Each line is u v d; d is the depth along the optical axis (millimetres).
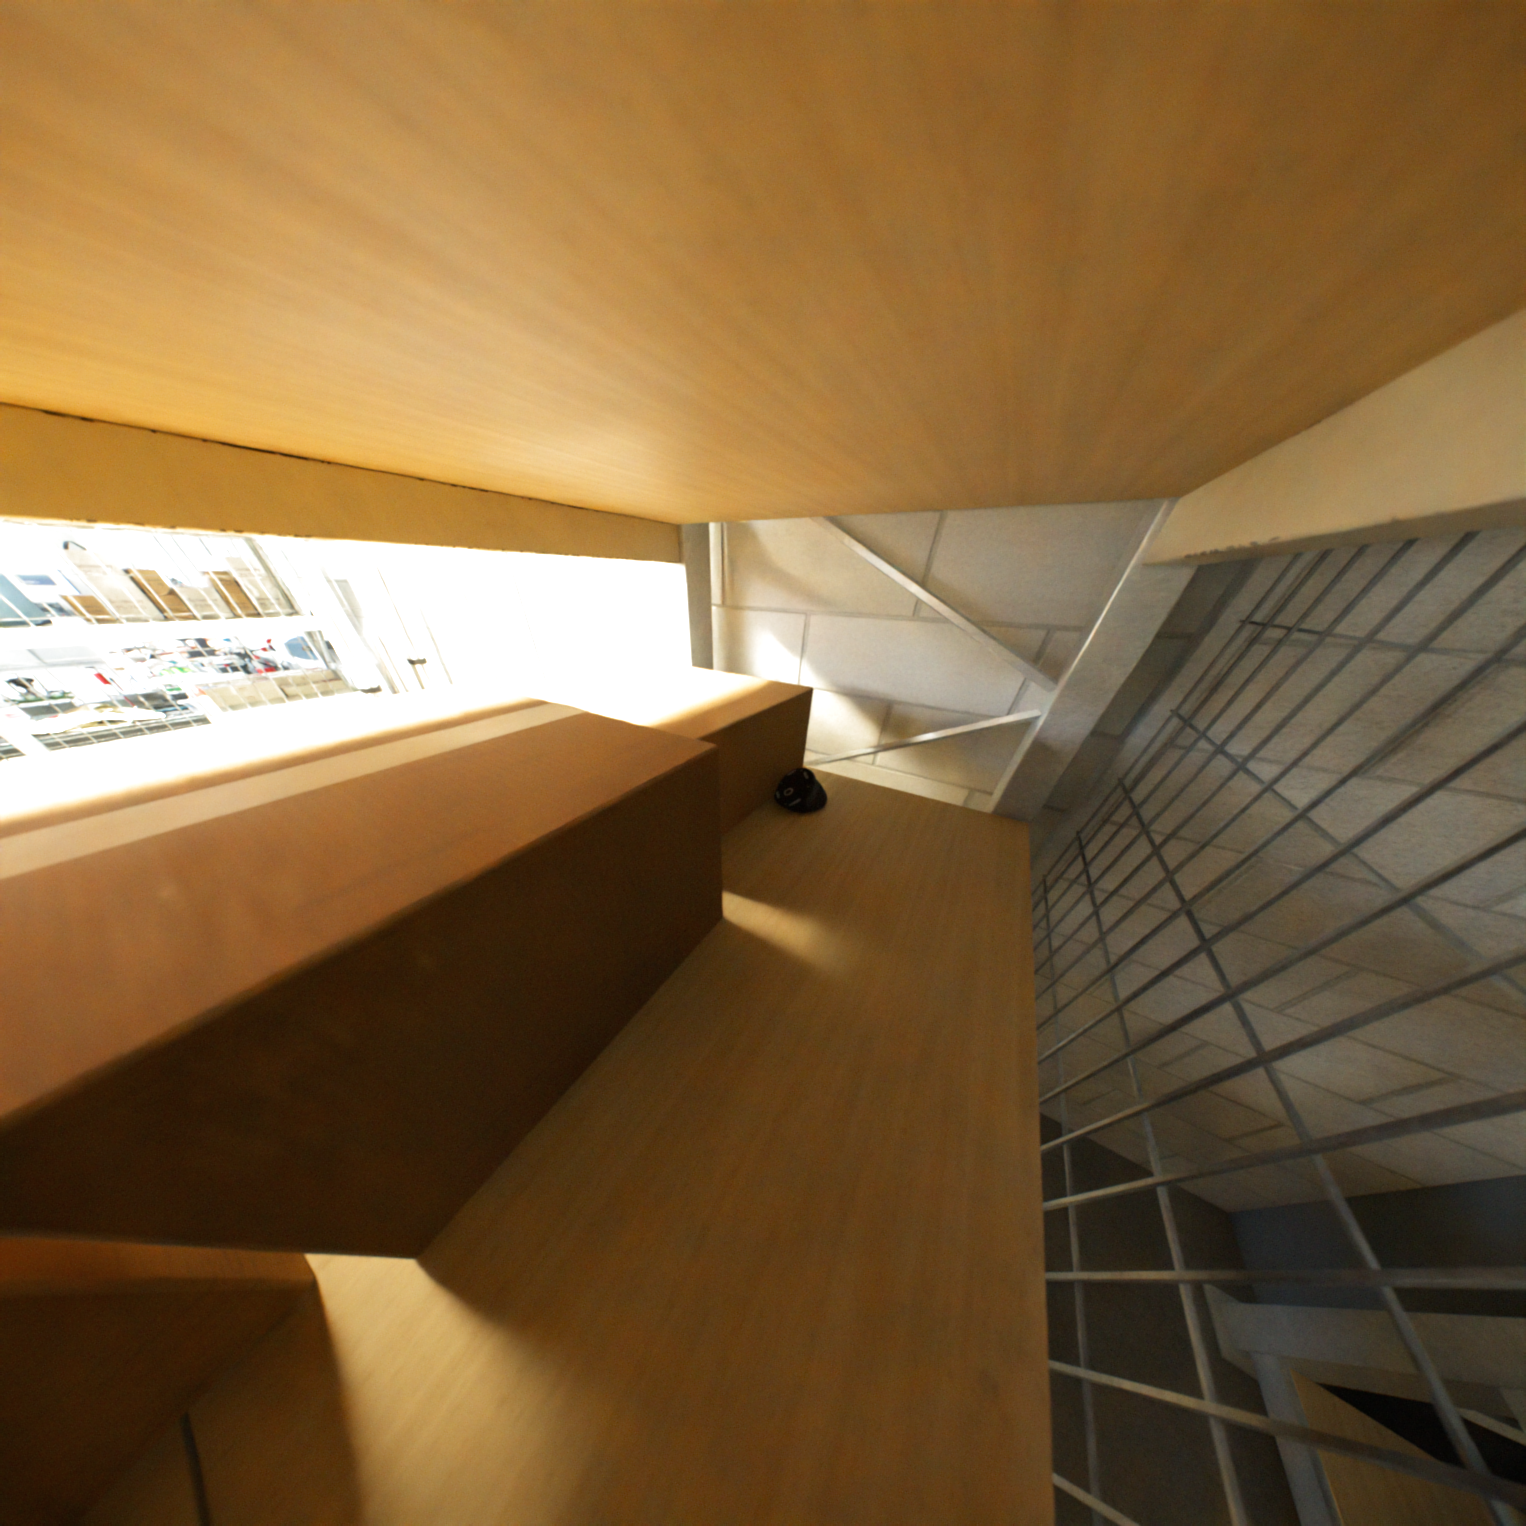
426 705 371
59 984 117
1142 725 553
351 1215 173
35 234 112
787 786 665
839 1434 176
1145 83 72
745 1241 227
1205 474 312
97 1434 152
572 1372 188
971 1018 347
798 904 465
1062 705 532
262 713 1604
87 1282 136
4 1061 99
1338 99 74
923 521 591
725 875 507
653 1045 321
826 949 409
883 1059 315
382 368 181
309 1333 196
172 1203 119
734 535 751
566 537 530
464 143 85
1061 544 528
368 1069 156
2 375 197
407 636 1529
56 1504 148
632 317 141
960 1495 165
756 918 444
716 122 80
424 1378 186
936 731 747
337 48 70
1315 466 195
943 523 581
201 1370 176
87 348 170
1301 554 396
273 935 135
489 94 76
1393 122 77
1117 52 68
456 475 376
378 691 1530
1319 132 79
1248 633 459
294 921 140
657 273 120
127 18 67
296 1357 190
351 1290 208
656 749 288
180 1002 113
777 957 399
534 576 1106
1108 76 71
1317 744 292
